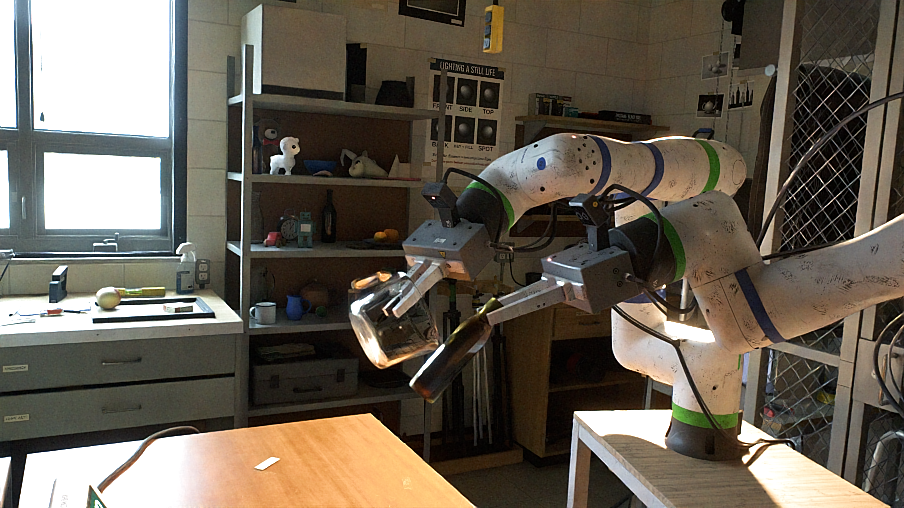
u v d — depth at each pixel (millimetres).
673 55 3916
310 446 1433
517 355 3738
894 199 1648
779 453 1534
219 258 3138
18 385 2241
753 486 1359
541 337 3541
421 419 3710
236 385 2576
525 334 3668
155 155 3171
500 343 3877
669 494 1306
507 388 3708
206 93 3028
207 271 3079
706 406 1453
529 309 937
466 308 3751
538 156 1158
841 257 916
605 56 3958
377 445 1456
